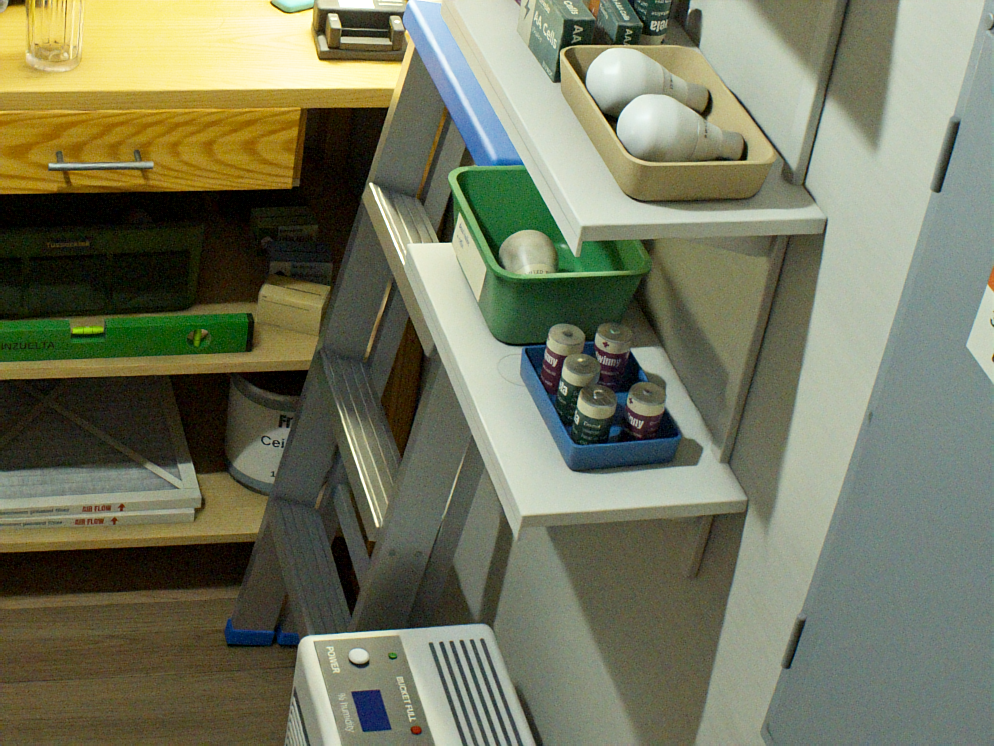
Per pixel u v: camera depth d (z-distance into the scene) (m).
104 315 2.717
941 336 1.138
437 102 2.360
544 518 1.629
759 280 1.616
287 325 2.717
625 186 1.513
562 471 1.677
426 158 2.402
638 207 1.507
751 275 1.659
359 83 2.446
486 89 1.711
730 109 1.594
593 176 1.544
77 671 2.750
